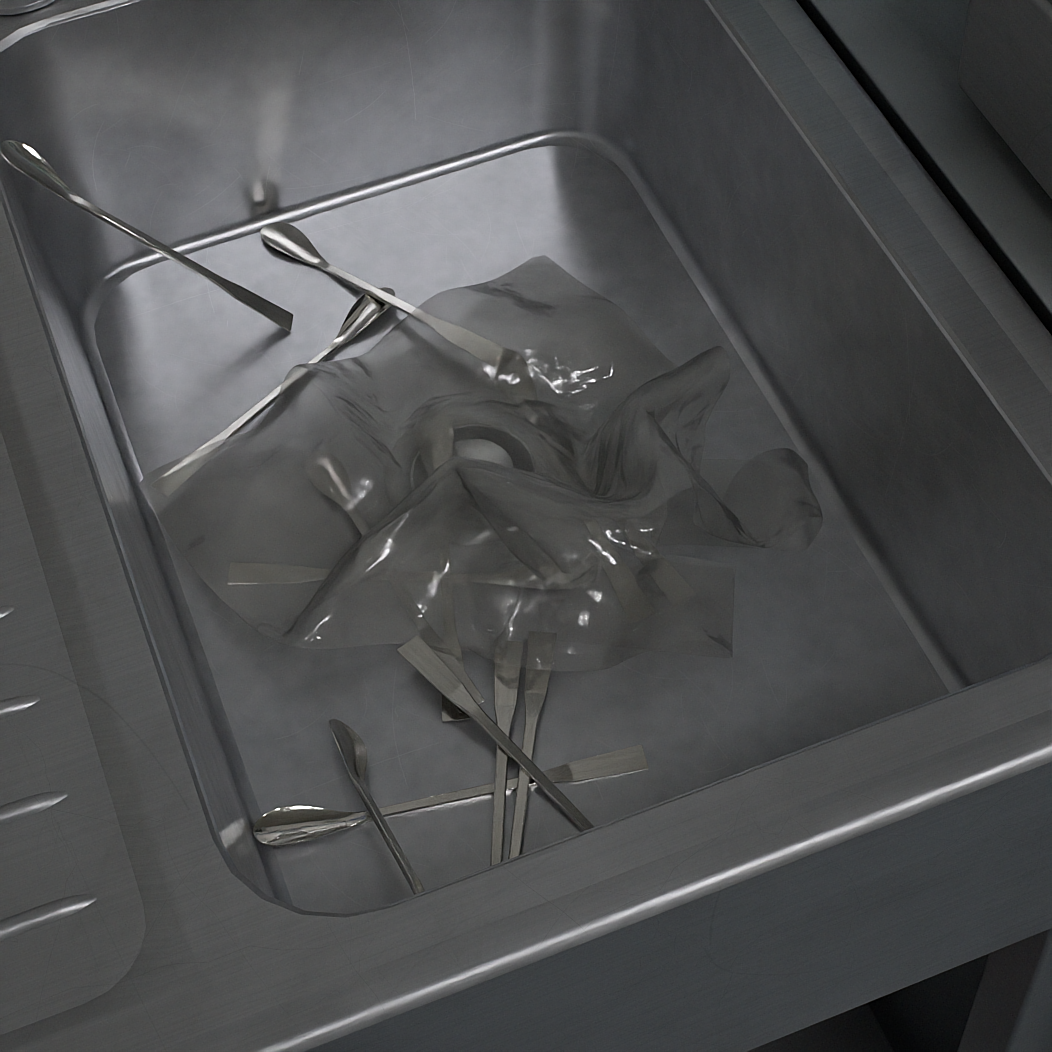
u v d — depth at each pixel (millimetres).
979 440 828
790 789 703
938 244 859
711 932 708
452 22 1073
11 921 692
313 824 883
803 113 914
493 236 1105
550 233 1104
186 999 667
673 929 694
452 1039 694
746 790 703
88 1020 664
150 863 700
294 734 917
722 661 928
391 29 1062
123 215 1083
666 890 680
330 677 934
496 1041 726
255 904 687
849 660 925
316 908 863
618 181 1126
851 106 913
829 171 894
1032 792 721
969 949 841
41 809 721
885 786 700
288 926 681
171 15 1007
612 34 1088
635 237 1099
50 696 750
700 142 1027
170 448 1025
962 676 908
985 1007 1040
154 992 669
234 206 1106
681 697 918
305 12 1035
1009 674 727
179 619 953
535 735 904
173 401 1044
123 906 696
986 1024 1048
